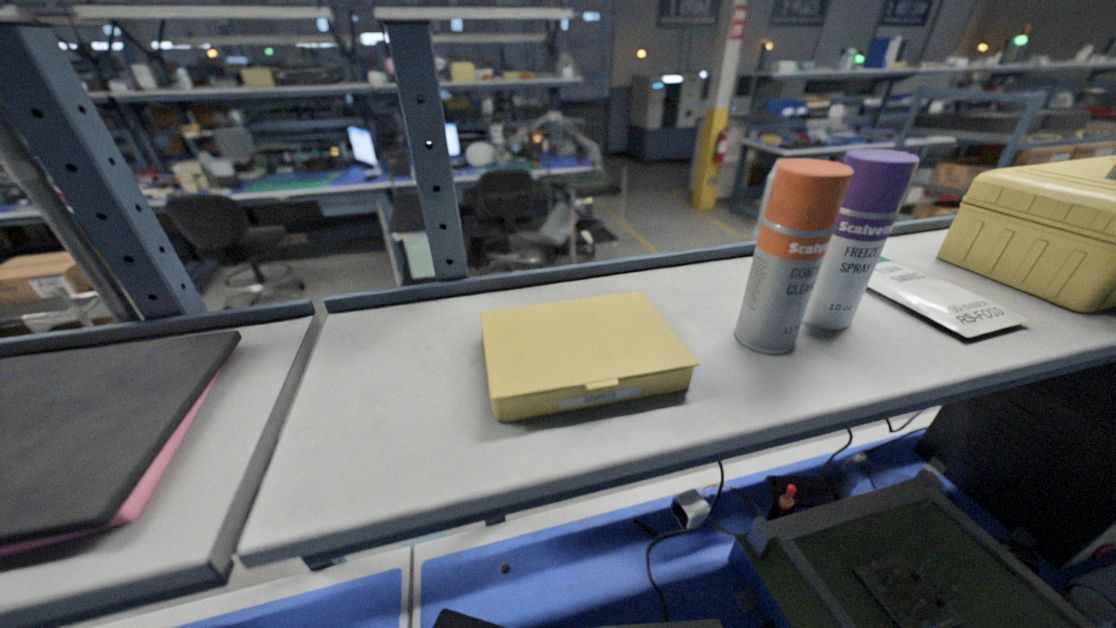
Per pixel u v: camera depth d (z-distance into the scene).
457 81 3.683
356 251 4.428
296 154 3.942
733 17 4.282
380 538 0.353
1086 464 0.756
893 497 0.791
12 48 0.372
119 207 0.451
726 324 0.525
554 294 0.595
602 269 0.636
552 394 0.383
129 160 4.062
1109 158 0.654
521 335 0.450
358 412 0.405
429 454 0.362
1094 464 0.746
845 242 0.456
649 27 7.119
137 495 0.319
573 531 0.899
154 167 3.850
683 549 0.864
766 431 0.386
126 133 3.551
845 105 7.872
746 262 0.675
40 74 0.385
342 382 0.442
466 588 0.806
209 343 0.464
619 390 0.399
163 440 0.355
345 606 0.783
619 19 6.942
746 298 0.469
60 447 0.343
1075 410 0.759
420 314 0.554
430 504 0.322
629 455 0.358
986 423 0.898
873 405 0.412
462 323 0.534
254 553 0.296
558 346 0.433
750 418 0.392
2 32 0.365
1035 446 0.821
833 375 0.442
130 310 0.516
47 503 0.300
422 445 0.370
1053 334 0.498
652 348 0.428
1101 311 0.539
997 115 2.771
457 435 0.379
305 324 0.537
